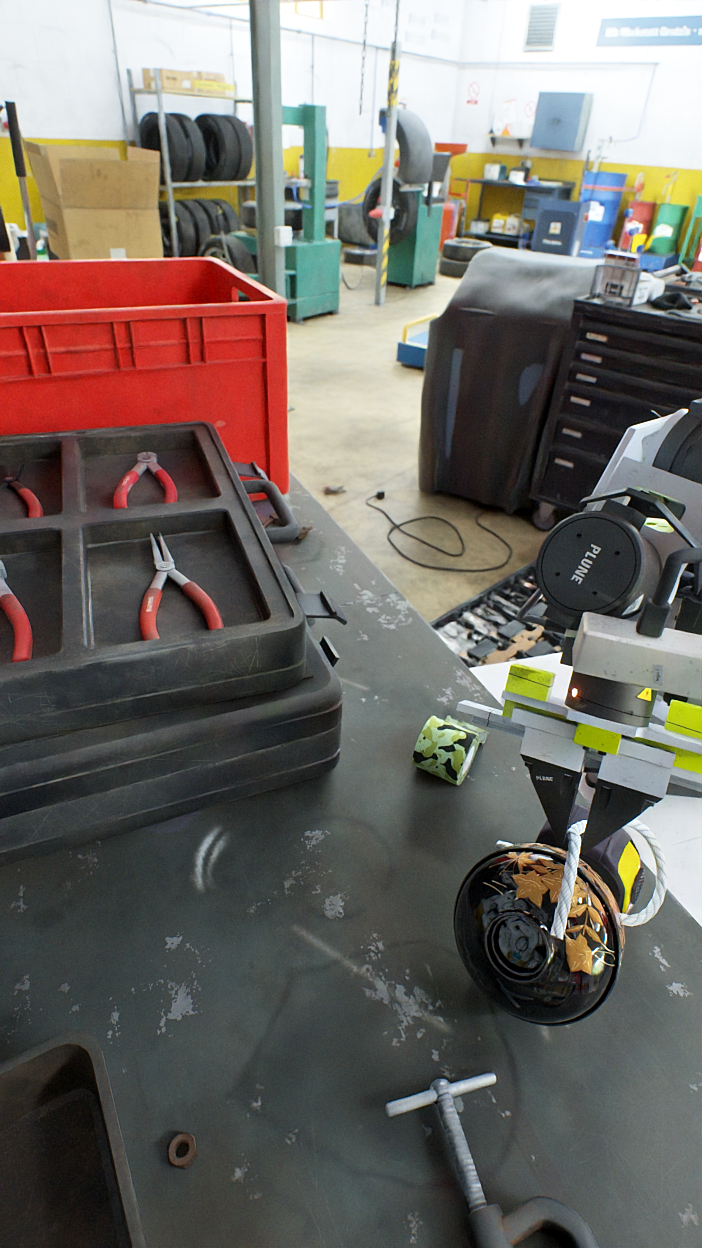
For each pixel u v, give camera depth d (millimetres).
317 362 4949
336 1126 434
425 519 3026
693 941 547
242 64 7324
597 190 9149
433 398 2902
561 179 9958
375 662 813
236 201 7982
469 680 795
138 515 693
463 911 481
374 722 731
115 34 6202
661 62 8630
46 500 765
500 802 651
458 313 2707
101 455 871
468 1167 406
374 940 534
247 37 7241
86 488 794
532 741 460
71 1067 426
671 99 8739
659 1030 490
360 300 6806
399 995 501
